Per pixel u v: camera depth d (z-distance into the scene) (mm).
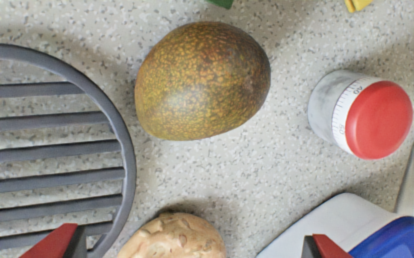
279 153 368
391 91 316
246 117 260
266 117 353
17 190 278
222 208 363
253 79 248
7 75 273
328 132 344
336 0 346
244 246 383
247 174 362
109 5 284
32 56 258
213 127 254
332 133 339
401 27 378
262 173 367
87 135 303
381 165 417
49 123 274
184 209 349
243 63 241
